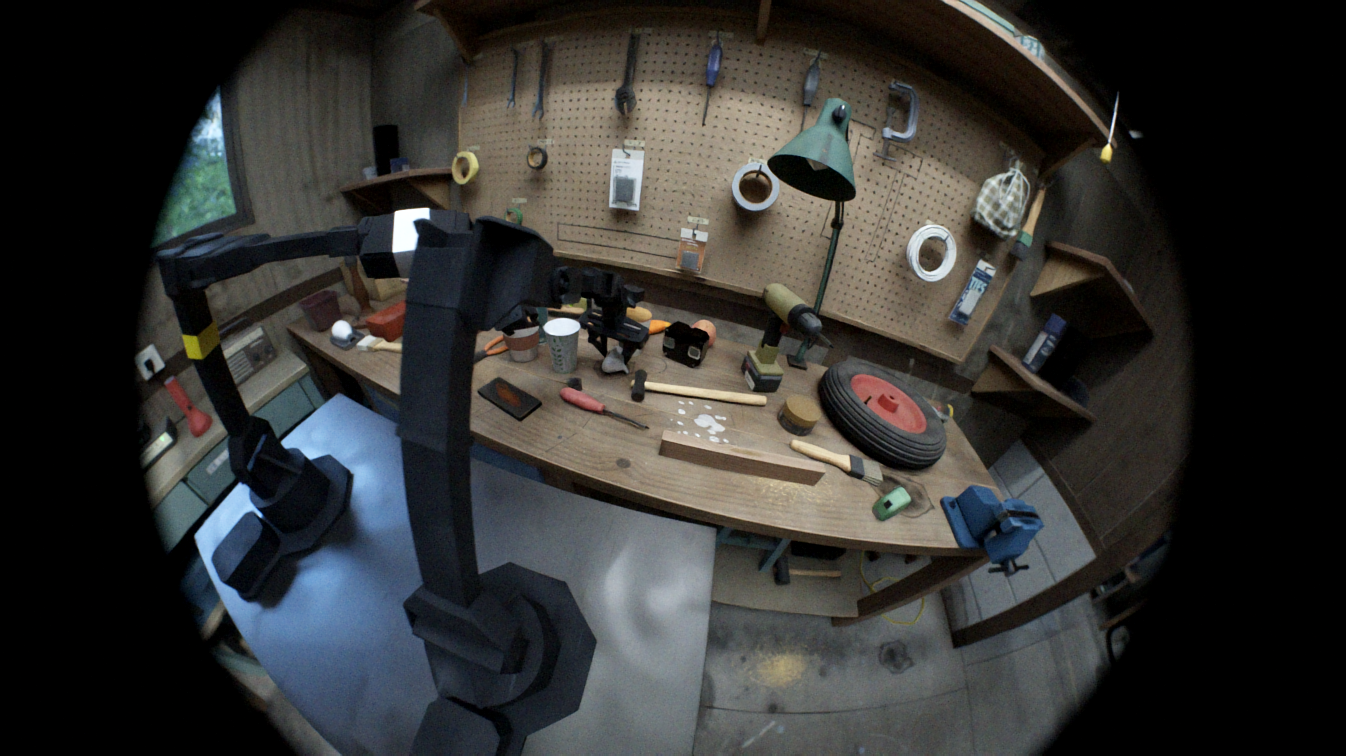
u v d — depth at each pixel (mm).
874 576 1016
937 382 769
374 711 107
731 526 419
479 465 423
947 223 495
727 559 914
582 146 613
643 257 763
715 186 616
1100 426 376
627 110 544
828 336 796
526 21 423
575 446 464
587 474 425
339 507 272
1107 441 336
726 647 786
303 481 230
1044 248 415
